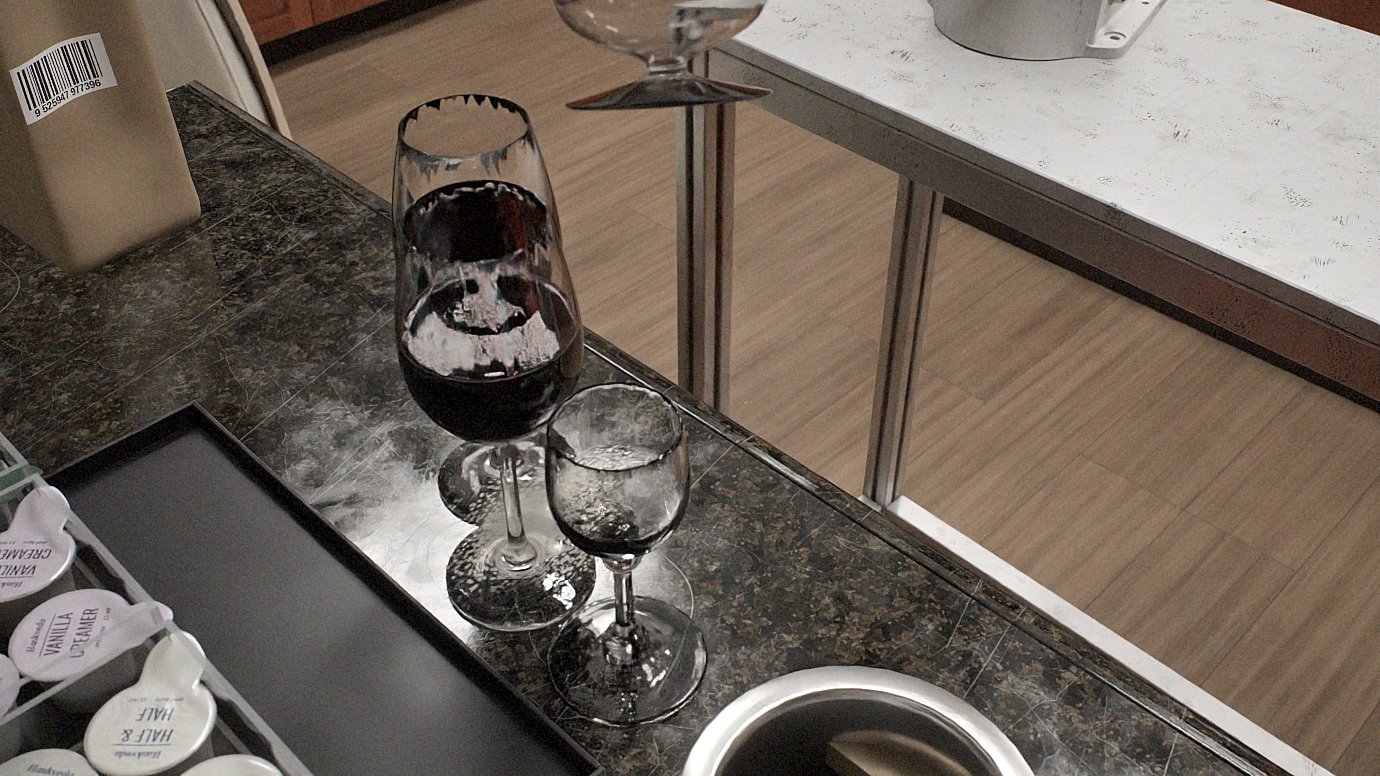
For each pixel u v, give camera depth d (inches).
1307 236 33.59
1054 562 75.30
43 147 32.70
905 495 79.55
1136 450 82.62
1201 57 41.53
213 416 30.56
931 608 26.02
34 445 29.80
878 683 24.49
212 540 26.85
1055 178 35.84
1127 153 36.88
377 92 120.25
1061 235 36.59
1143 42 42.38
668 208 104.77
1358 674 69.12
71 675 19.51
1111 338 91.53
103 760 18.29
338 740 23.11
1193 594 73.42
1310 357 32.60
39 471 22.68
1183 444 83.04
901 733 24.71
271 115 62.67
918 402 86.26
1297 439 83.38
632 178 108.36
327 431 30.14
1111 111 38.79
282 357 32.26
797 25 43.44
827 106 41.06
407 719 23.45
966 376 88.33
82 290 34.47
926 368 89.00
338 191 38.27
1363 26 74.77
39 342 32.75
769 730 24.26
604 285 96.59
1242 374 88.43
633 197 106.07
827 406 85.97
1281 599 73.12
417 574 26.75
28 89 31.83
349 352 32.41
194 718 18.86
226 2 60.68
